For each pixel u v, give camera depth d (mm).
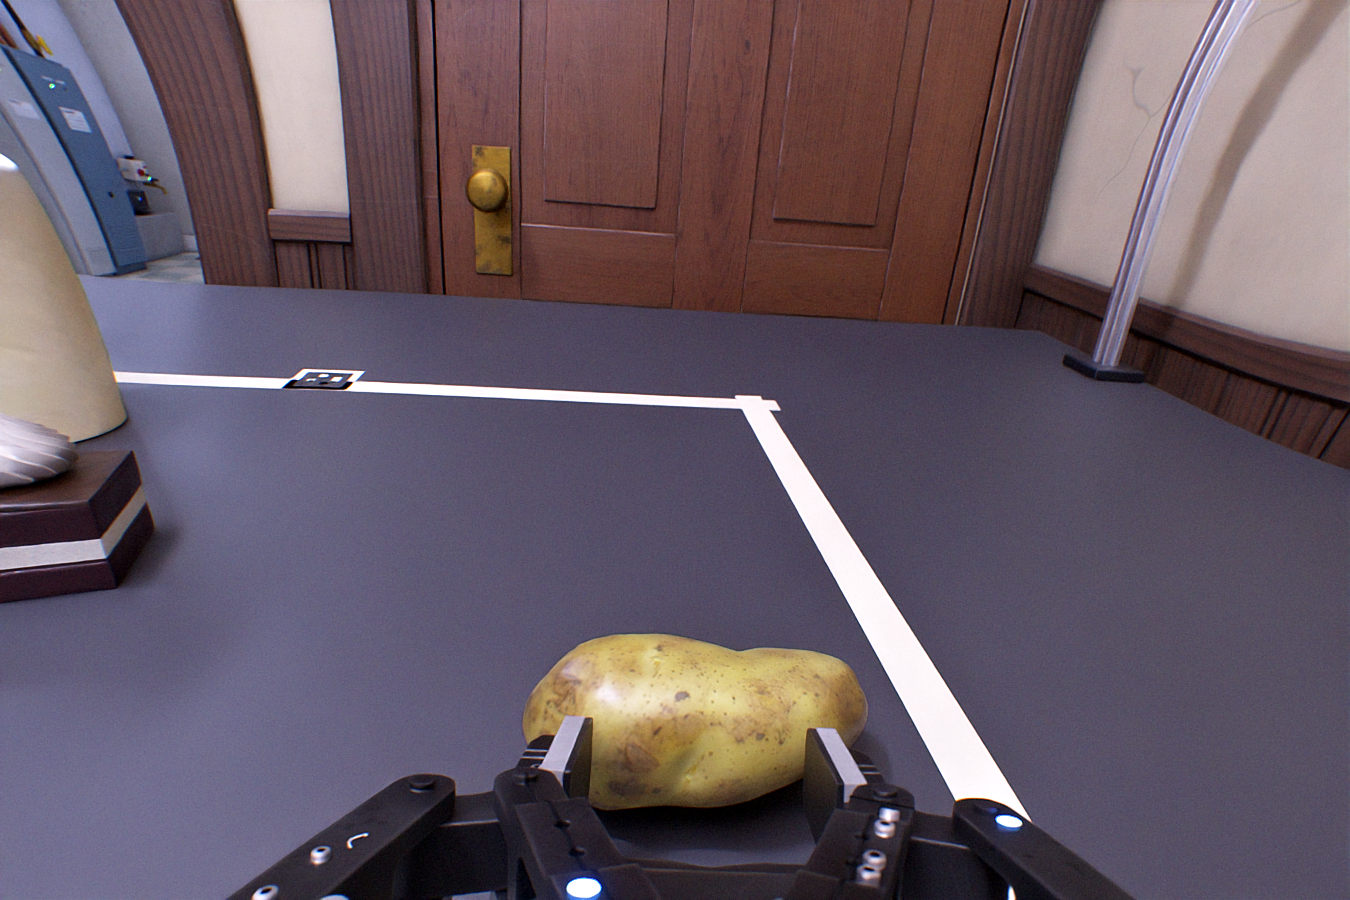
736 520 389
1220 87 748
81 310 403
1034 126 961
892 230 1025
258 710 237
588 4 857
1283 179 678
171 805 202
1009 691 279
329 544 334
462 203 932
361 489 385
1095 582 361
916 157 979
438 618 291
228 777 211
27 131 3933
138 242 4534
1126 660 303
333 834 113
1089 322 918
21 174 386
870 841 112
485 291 983
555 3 852
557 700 200
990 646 305
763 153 960
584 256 980
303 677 253
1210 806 233
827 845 110
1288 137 680
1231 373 703
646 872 110
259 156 862
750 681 204
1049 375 731
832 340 789
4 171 375
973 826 128
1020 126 959
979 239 1024
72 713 231
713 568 343
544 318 768
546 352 652
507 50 864
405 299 793
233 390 502
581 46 875
